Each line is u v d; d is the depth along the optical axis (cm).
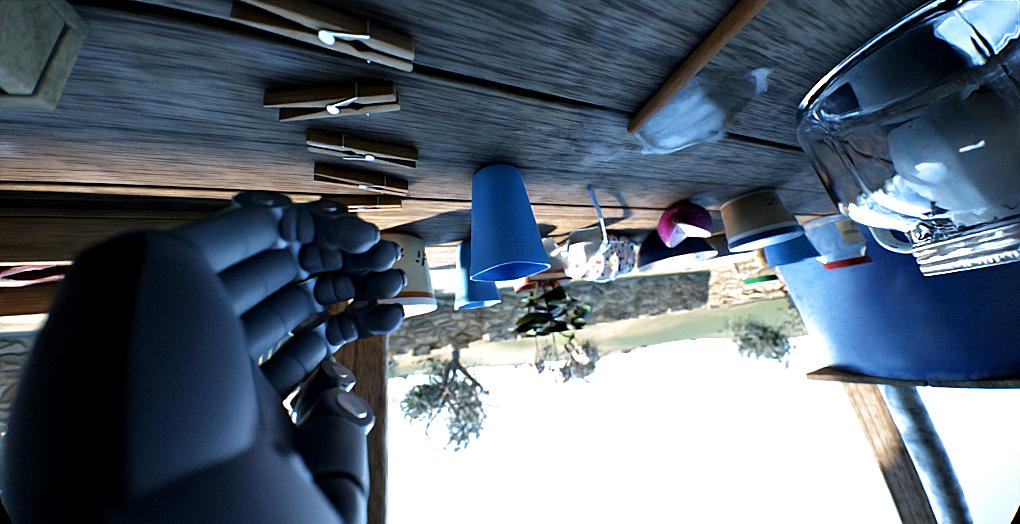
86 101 14.9
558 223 42.8
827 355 81.7
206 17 12.8
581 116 21.5
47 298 32.6
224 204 25.4
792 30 17.4
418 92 17.4
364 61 15.2
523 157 25.3
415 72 16.2
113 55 13.1
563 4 14.0
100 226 22.8
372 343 56.6
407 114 18.8
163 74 14.3
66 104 14.8
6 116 14.7
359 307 13.6
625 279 741.1
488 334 565.5
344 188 25.7
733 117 24.7
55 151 17.4
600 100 20.3
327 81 15.9
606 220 44.9
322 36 12.7
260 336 9.9
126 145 17.9
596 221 44.7
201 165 20.5
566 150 25.4
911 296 63.8
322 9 12.4
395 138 20.7
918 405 75.4
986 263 16.2
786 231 39.0
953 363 59.2
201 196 23.8
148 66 13.8
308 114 16.5
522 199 24.7
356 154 20.3
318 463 7.5
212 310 5.2
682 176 34.1
